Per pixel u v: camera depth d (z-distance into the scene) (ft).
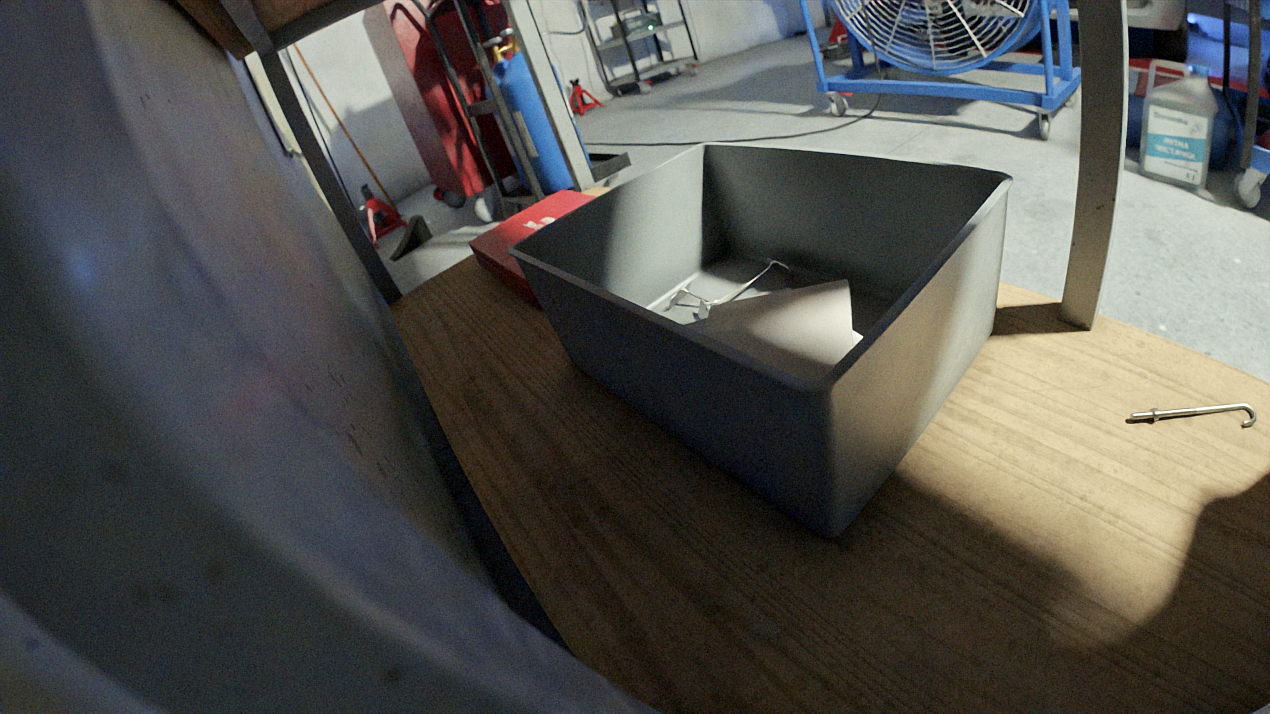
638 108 9.960
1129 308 1.967
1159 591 0.666
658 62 12.717
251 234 1.399
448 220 7.045
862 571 1.023
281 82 2.347
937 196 1.387
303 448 0.189
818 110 6.213
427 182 10.650
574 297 1.444
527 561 1.303
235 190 1.404
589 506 1.414
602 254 1.960
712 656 0.964
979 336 1.351
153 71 0.826
